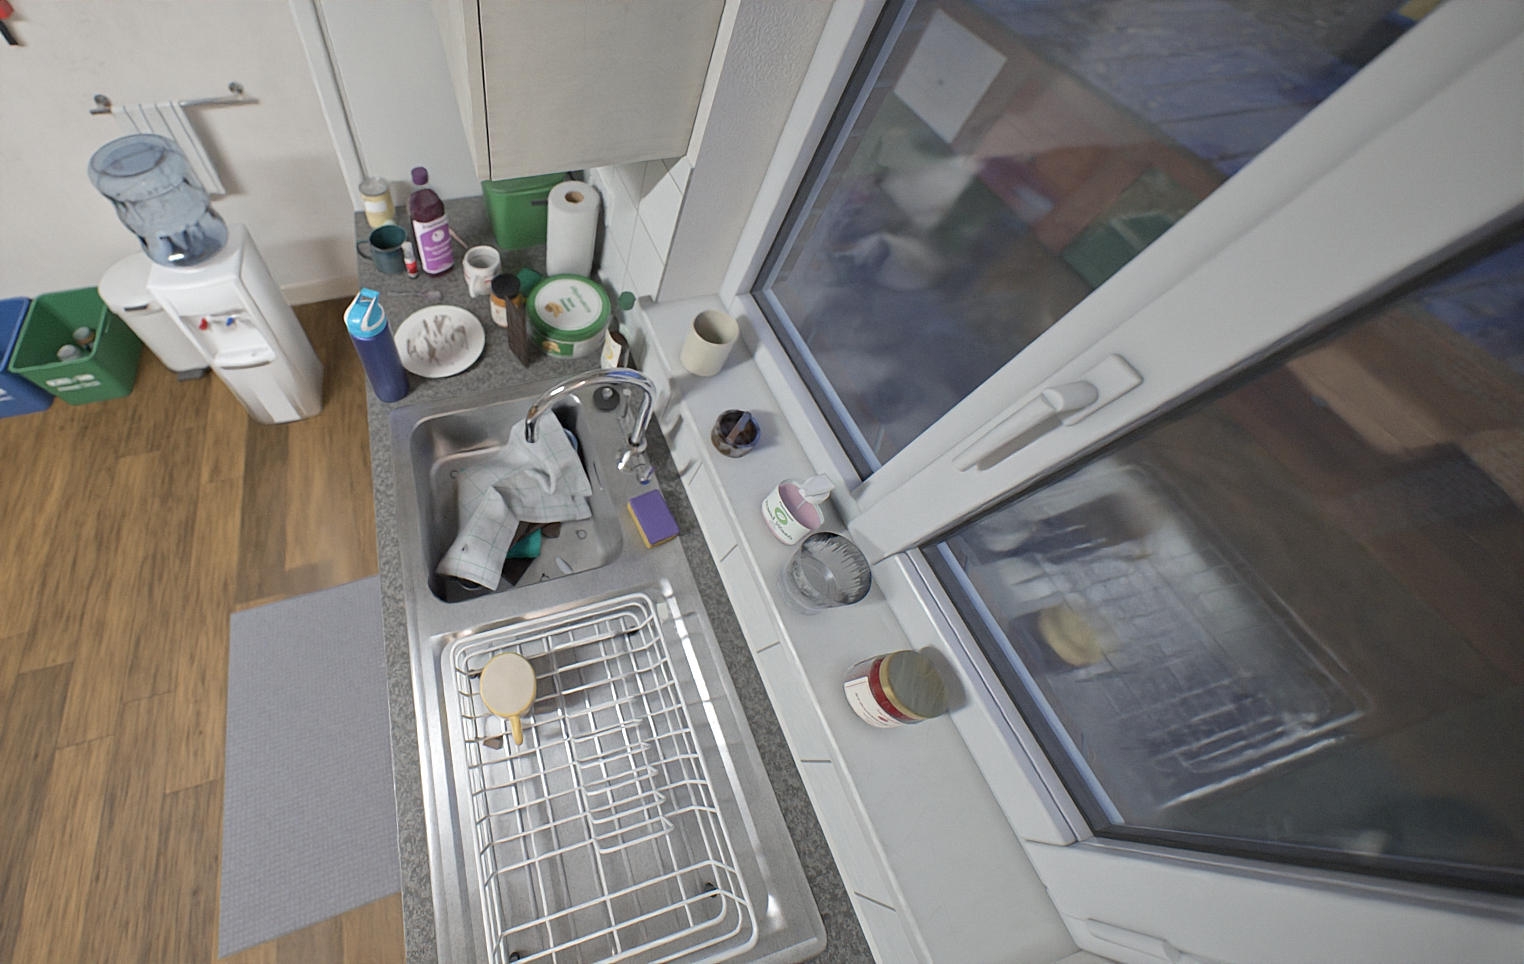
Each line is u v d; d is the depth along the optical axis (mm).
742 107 763
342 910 1376
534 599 951
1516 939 298
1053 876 569
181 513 1934
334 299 2505
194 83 1693
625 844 700
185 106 1738
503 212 1317
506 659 795
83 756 1540
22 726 1575
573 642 829
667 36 689
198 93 1718
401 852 763
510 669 788
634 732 852
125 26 1538
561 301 1235
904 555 710
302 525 1922
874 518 734
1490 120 263
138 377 2242
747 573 890
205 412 2161
